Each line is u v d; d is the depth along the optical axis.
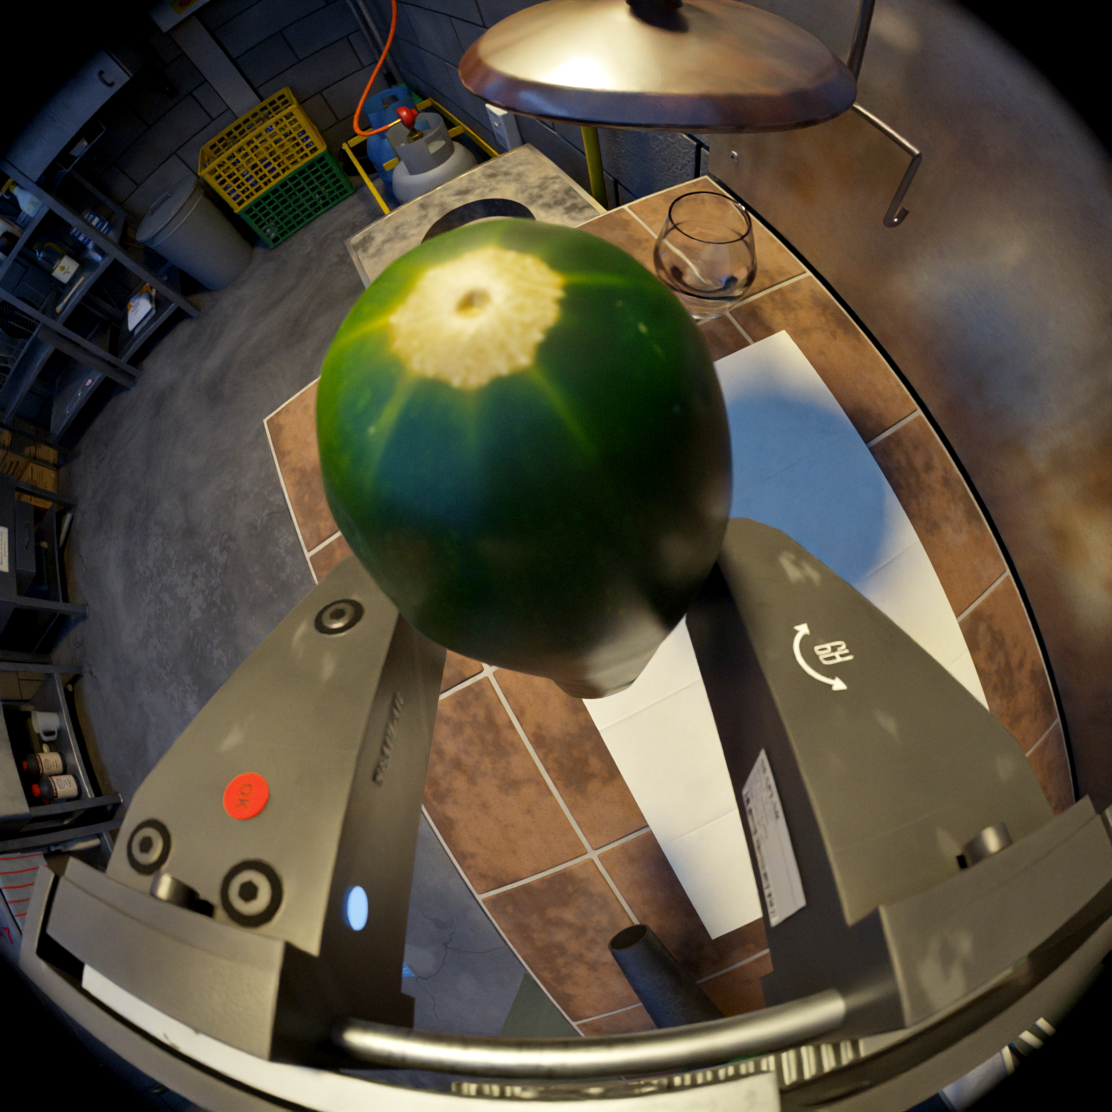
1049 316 0.174
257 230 1.434
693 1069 0.241
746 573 0.077
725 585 0.076
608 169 0.640
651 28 0.127
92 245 1.005
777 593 0.072
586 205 0.624
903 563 0.342
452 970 1.054
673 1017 0.257
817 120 0.130
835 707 0.054
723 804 0.338
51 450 1.655
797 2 0.150
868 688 0.056
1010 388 0.244
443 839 0.367
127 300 1.505
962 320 0.257
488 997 1.025
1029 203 0.134
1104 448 0.173
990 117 0.112
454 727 0.380
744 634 0.067
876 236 0.287
